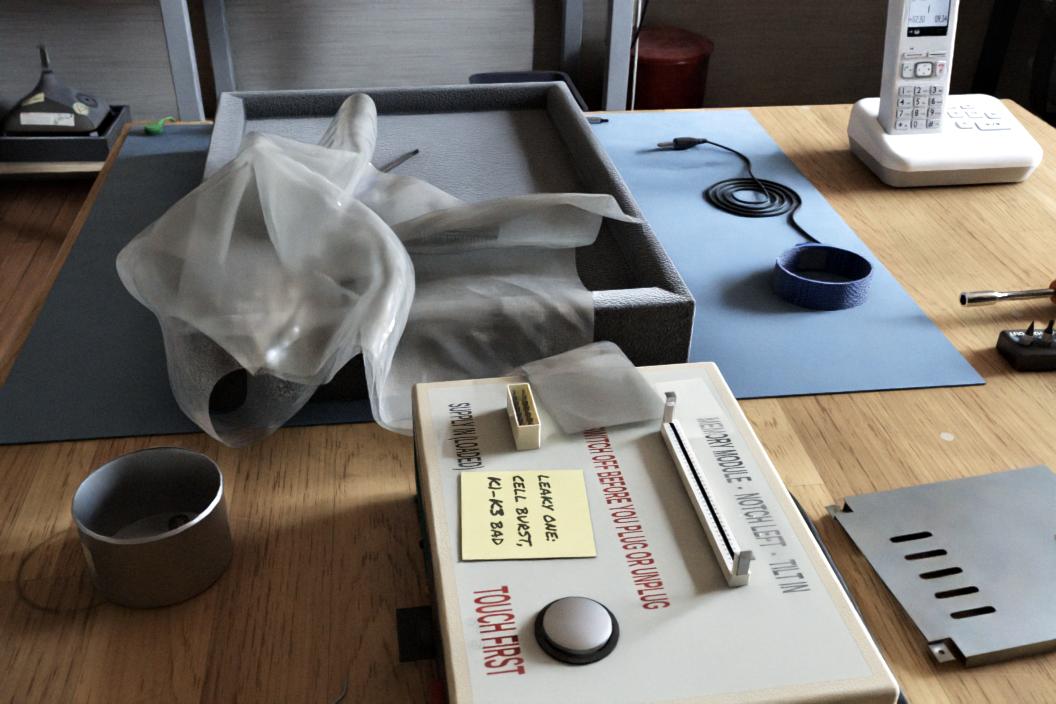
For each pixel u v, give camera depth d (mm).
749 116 977
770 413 587
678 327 595
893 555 483
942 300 698
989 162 839
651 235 655
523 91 880
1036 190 852
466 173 774
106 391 587
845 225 786
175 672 428
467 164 788
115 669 429
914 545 489
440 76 2633
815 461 552
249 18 2496
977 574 474
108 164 856
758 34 2684
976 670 438
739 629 368
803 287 676
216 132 782
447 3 2538
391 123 855
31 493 518
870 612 464
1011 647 439
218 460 542
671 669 352
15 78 2502
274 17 2503
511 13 2571
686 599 379
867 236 776
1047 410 595
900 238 774
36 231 2396
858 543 489
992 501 516
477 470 437
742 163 883
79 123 2321
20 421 563
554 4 2573
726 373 616
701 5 2623
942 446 565
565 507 418
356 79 2609
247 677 427
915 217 805
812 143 929
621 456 447
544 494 424
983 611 466
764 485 433
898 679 433
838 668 354
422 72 2622
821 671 353
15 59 2479
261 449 550
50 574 472
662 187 838
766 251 748
